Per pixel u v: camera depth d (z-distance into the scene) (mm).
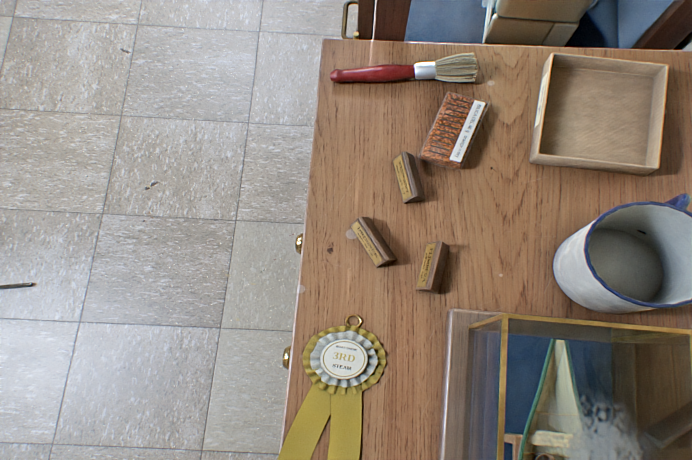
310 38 1690
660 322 681
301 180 1576
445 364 652
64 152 1599
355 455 641
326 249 705
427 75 747
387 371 667
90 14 1712
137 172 1583
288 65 1668
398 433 649
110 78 1658
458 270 698
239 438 1402
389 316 683
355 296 690
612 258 695
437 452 644
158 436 1404
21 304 1490
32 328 1473
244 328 1470
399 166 720
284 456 643
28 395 1431
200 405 1422
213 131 1615
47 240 1533
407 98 759
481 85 763
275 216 1549
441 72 743
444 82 765
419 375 666
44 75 1660
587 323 511
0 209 1556
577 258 618
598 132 742
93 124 1621
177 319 1477
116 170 1585
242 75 1660
